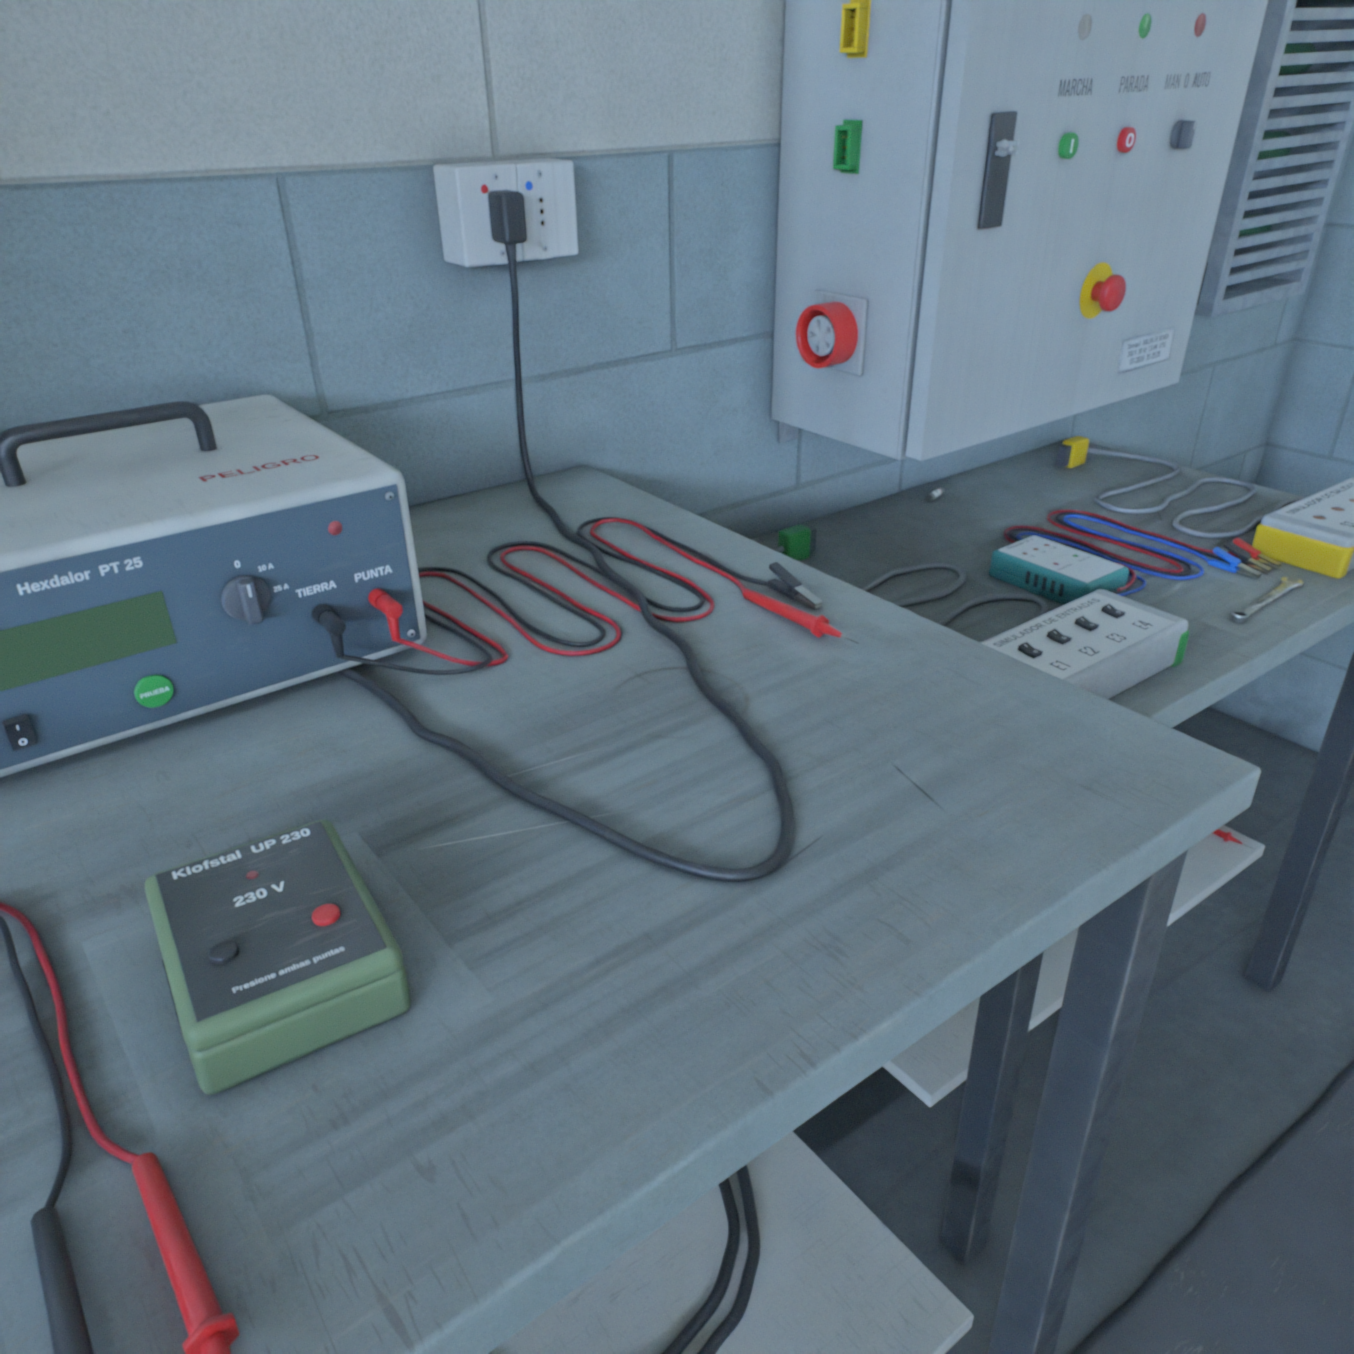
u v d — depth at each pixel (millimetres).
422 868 578
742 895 556
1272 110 1621
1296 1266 1313
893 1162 1436
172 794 641
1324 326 2016
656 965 513
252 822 616
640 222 1104
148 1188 406
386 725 706
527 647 799
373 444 1020
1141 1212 1375
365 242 946
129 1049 475
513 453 1117
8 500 678
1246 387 2022
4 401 831
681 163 1107
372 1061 466
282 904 498
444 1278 383
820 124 1114
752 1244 1095
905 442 1162
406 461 1047
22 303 814
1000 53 992
